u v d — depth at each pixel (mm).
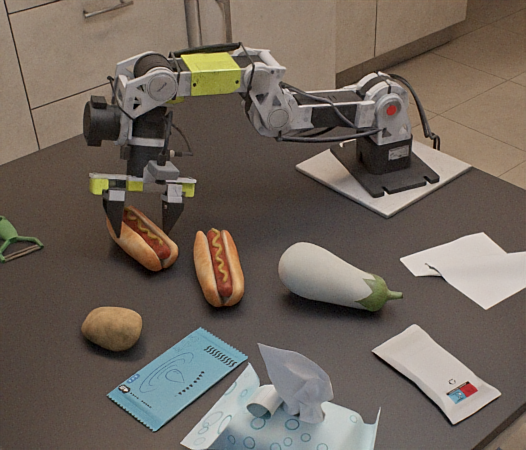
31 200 1413
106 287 1209
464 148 3055
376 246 1268
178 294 1190
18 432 988
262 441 896
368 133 1349
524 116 3241
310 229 1312
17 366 1081
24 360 1089
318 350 1083
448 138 3121
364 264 1232
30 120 2523
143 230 1245
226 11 2643
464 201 1362
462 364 1035
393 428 971
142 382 1040
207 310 1158
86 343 1112
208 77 1207
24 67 2437
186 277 1222
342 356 1073
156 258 1204
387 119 1348
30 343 1116
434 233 1290
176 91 1195
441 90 3460
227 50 1293
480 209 1340
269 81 1236
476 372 1041
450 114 3281
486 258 1213
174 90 1192
